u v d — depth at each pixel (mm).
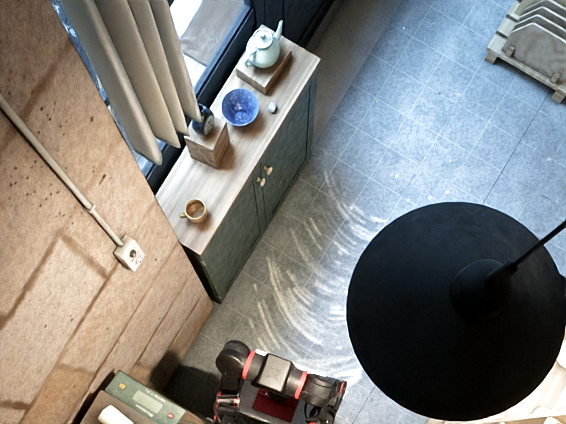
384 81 2944
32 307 1329
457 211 754
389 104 2939
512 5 2874
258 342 2881
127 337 2000
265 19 2245
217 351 2879
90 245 1420
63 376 1698
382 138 2930
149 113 1469
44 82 980
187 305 2446
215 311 2889
